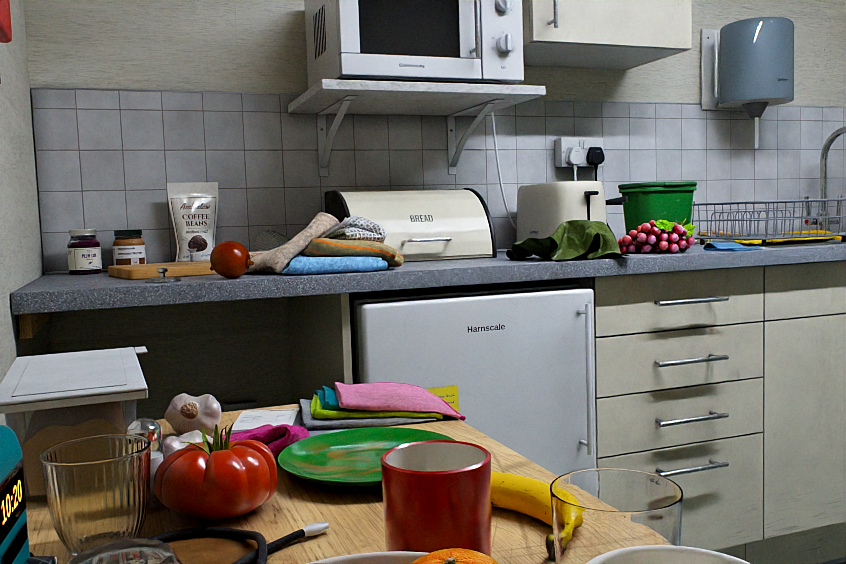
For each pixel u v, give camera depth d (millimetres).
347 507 757
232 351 2138
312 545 671
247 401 2137
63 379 860
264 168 2127
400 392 1110
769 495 2080
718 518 2025
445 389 1696
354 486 781
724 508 2029
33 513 769
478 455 608
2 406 763
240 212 2113
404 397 1085
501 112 2362
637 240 1989
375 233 1701
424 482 551
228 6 2075
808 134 2784
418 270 1649
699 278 1953
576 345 1805
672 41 2199
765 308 2033
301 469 845
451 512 554
